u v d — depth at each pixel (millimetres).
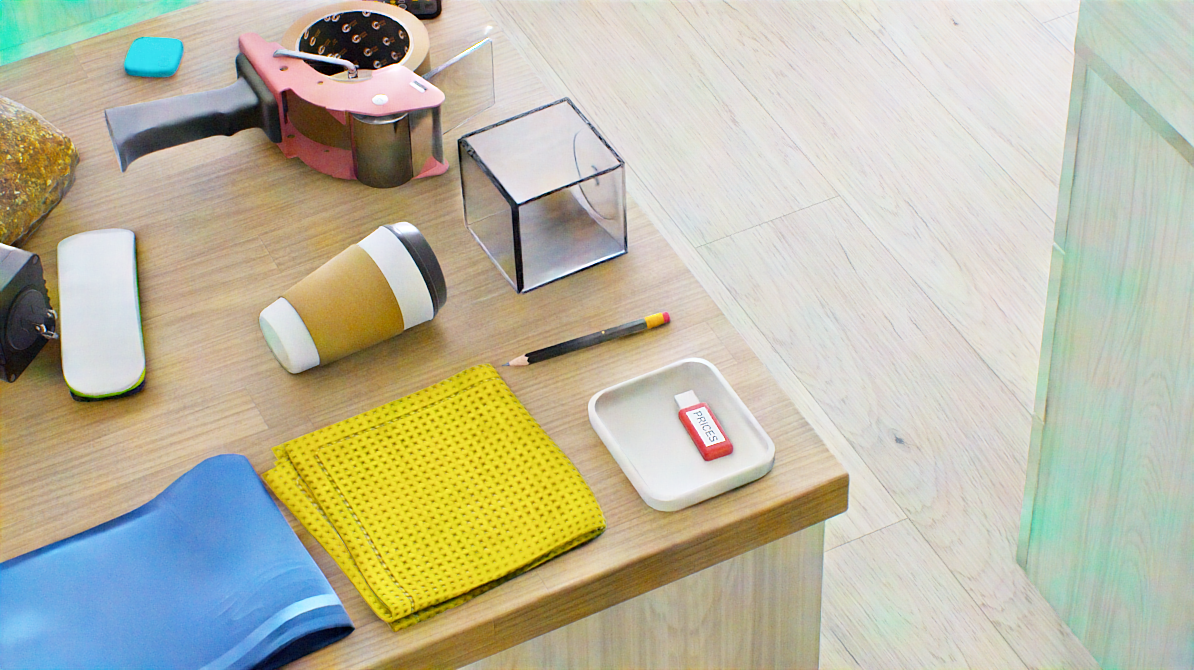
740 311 2997
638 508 1555
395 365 1648
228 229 1744
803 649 1708
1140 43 2043
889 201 3121
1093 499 2377
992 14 3368
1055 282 2305
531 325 1669
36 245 1739
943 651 2639
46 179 1725
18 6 3108
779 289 3021
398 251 1629
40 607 1511
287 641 1472
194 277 1712
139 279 1712
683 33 3363
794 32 3356
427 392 1620
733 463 1573
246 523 1530
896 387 2903
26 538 1556
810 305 3000
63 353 1634
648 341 1655
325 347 1618
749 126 3228
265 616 1483
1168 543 2276
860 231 3085
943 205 3113
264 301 1693
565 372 1638
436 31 1887
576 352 1650
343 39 1830
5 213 1698
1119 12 2056
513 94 1833
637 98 3274
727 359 1641
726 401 1607
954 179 3145
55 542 1546
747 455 1577
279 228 1743
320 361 1625
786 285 3025
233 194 1768
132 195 1771
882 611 2679
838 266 3044
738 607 1646
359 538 1537
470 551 1527
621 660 1625
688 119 3241
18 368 1647
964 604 2681
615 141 3217
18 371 1648
